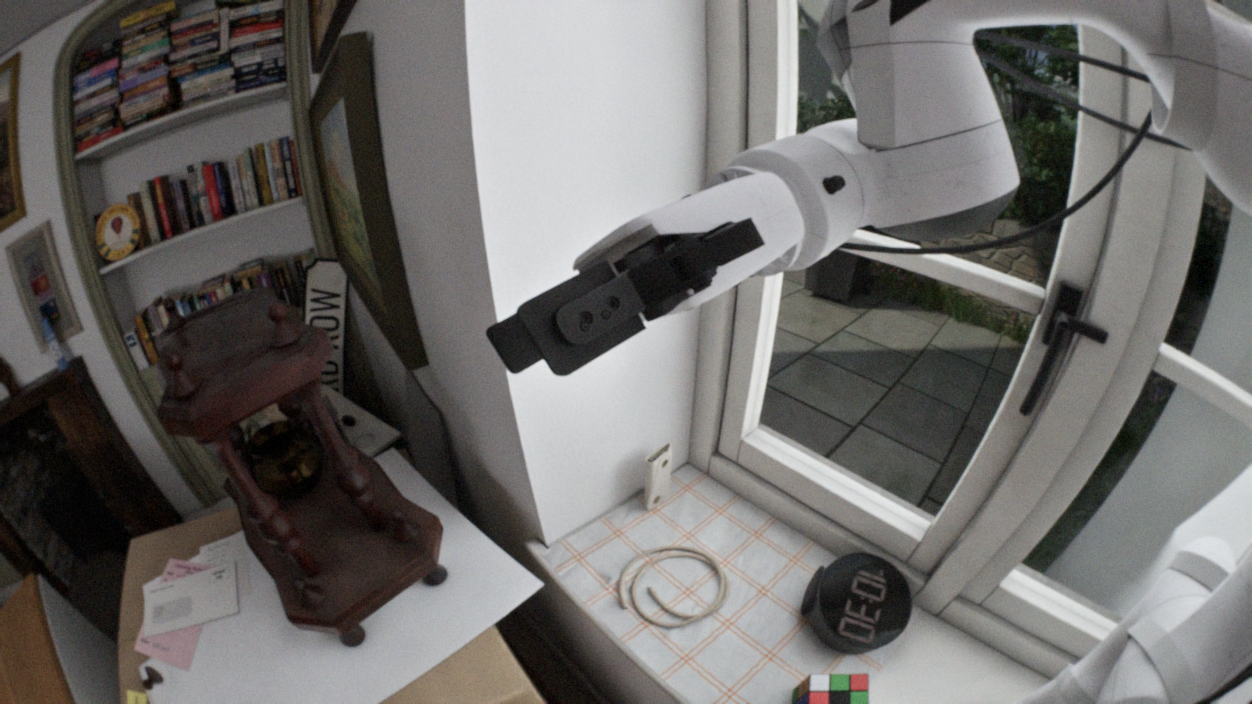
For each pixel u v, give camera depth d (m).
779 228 0.211
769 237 0.207
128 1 0.499
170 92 0.882
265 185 1.302
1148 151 0.157
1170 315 0.186
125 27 0.567
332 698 0.335
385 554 0.438
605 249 0.211
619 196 0.480
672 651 0.477
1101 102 0.182
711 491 0.734
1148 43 0.062
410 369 0.802
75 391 0.818
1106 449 0.262
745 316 0.604
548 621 1.008
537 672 1.117
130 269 1.133
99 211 0.897
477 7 0.296
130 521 1.057
